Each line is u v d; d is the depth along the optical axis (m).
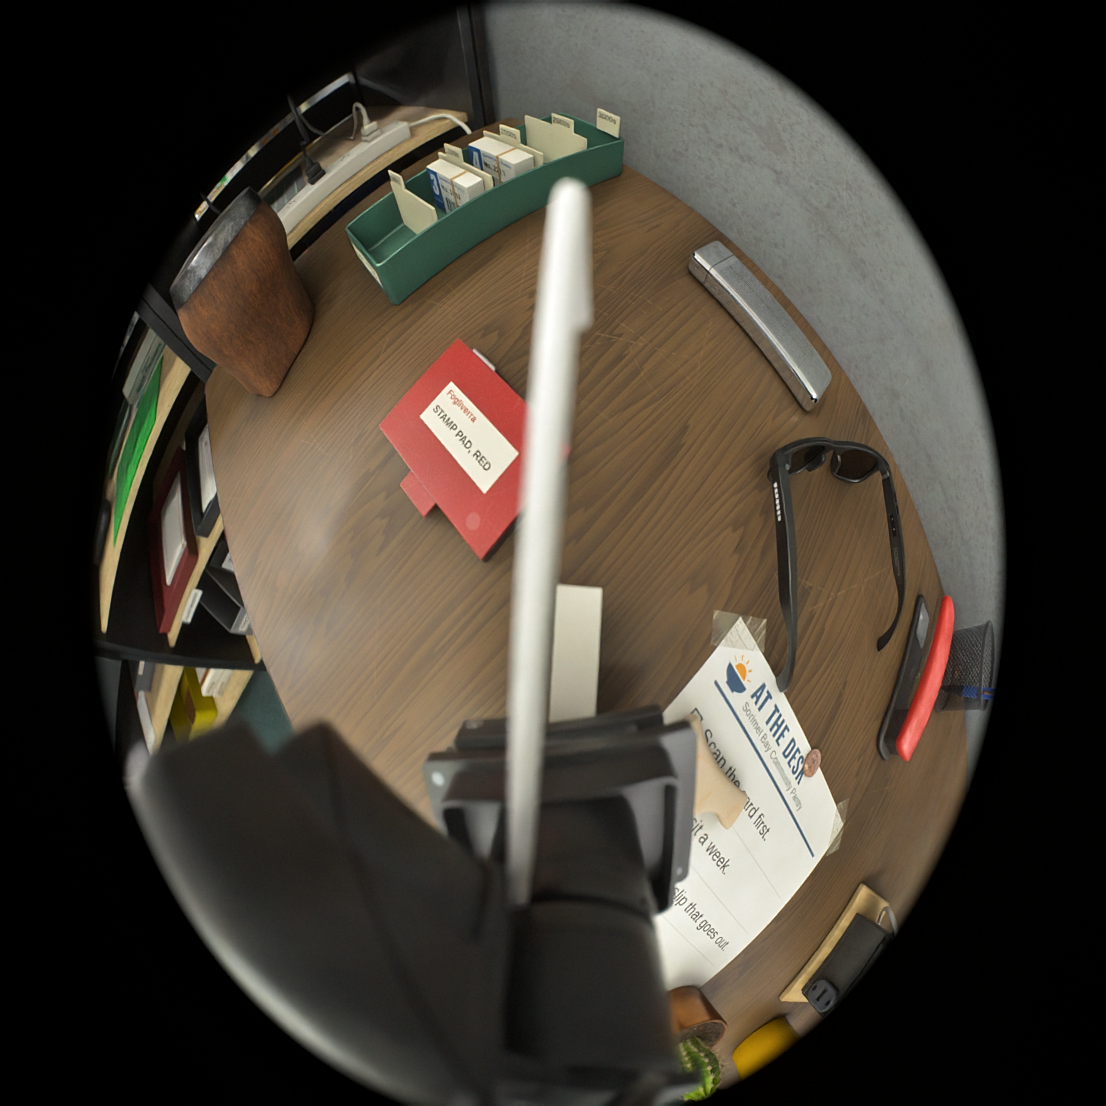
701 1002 0.151
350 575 0.244
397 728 0.227
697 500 0.243
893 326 0.176
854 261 0.177
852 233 0.157
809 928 0.178
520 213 0.285
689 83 0.164
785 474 0.198
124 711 0.439
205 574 0.764
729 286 0.247
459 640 0.235
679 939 0.193
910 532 0.232
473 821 0.130
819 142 0.110
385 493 0.252
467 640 0.235
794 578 0.192
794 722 0.216
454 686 0.230
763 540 0.237
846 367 0.272
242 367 0.227
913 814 0.180
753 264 0.281
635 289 0.273
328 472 0.257
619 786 0.108
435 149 0.483
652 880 0.129
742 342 0.264
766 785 0.210
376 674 0.233
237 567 0.249
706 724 0.220
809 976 0.152
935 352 0.133
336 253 0.305
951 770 0.175
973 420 0.109
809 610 0.228
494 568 0.241
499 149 0.246
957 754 0.177
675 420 0.253
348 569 0.244
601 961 0.054
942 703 0.182
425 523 0.247
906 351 0.174
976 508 0.140
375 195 0.323
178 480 0.544
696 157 0.250
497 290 0.277
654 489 0.245
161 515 0.535
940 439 0.174
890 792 0.193
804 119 0.102
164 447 0.616
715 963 0.184
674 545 0.239
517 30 0.187
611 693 0.227
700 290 0.273
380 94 0.373
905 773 0.193
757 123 0.152
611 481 0.247
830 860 0.191
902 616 0.221
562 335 0.051
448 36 0.186
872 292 0.179
